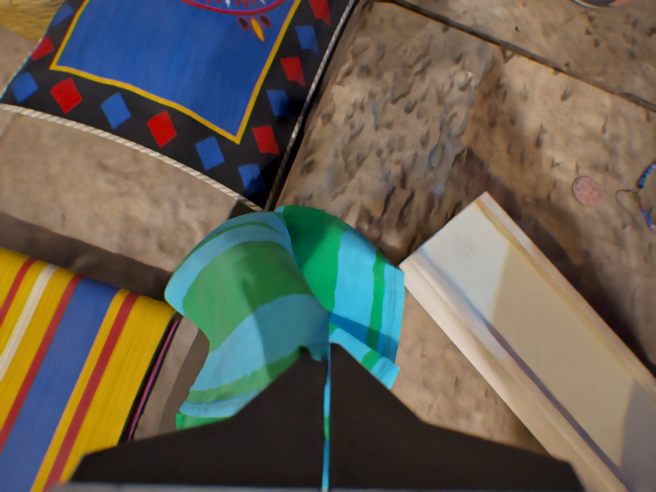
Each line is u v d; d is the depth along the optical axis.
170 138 0.429
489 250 0.267
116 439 0.382
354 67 0.325
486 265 0.265
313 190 0.299
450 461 0.076
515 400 0.261
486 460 0.076
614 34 0.351
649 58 0.350
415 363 0.278
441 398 0.275
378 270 0.273
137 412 0.414
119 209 0.470
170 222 0.473
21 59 0.697
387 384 0.257
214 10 0.427
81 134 0.484
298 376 0.107
